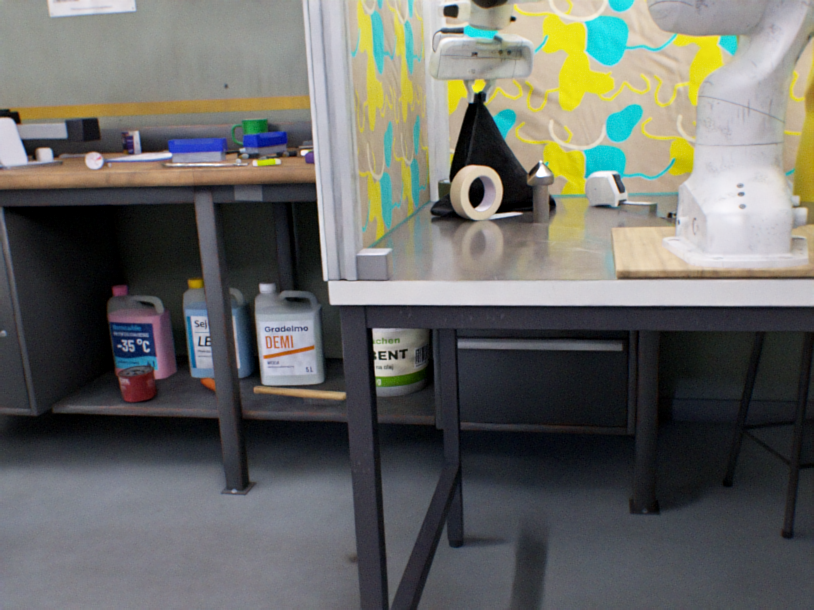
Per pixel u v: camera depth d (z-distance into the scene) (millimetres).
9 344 2459
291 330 2575
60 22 2849
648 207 1671
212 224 2243
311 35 1081
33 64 2905
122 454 2741
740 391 2752
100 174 2221
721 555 2018
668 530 2139
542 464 2537
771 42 1112
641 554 2037
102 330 2832
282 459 2651
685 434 2702
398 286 1145
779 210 1088
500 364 2203
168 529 2254
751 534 2103
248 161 2340
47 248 2544
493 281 1121
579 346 2125
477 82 1850
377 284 1150
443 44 1578
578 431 2212
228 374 2349
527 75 1672
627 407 2177
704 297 1076
